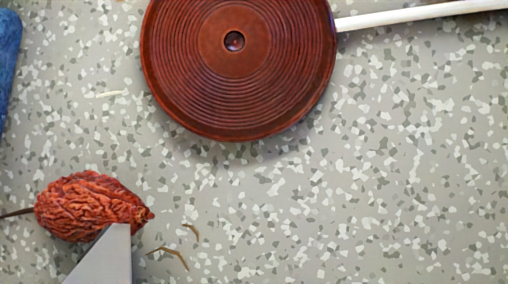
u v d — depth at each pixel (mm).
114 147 227
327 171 213
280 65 205
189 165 222
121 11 224
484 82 202
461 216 206
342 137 212
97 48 226
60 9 228
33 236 235
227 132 209
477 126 204
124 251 146
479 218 205
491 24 201
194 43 210
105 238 157
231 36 209
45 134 231
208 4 209
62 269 233
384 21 201
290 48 205
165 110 212
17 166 234
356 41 209
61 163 231
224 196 220
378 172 210
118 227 168
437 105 206
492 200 204
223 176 220
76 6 227
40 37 230
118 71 225
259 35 206
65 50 228
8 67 226
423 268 209
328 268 215
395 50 207
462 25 203
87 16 226
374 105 209
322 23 203
